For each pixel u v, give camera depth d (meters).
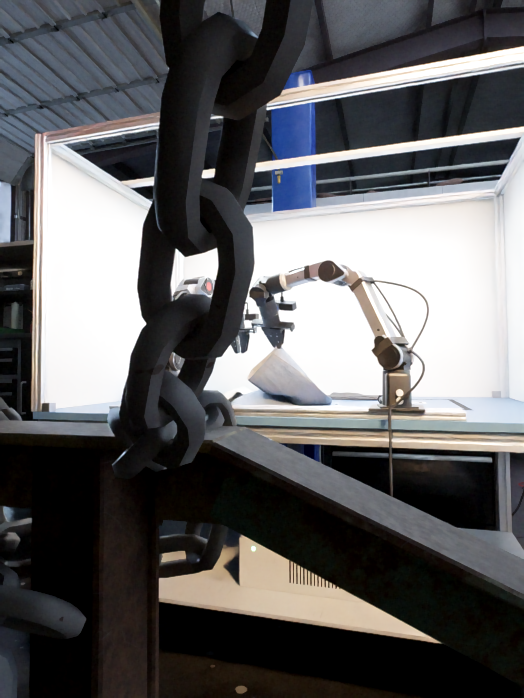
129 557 0.238
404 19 6.687
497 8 6.530
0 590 0.195
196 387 0.137
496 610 0.218
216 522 0.255
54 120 6.983
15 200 8.324
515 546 1.697
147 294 0.114
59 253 1.546
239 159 0.101
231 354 2.262
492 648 0.217
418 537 0.192
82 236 1.659
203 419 0.134
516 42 6.565
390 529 0.189
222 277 0.100
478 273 1.966
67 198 1.588
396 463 2.232
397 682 1.324
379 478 2.250
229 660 1.429
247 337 1.770
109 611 0.220
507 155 10.954
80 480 0.277
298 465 0.225
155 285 0.113
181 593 1.359
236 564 1.557
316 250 2.165
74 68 5.847
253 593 1.356
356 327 2.099
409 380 1.135
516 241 1.719
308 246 2.177
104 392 1.763
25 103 6.507
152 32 5.301
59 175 1.553
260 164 1.711
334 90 1.199
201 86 0.078
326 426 1.169
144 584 0.252
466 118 9.425
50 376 1.495
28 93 6.306
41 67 5.740
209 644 1.512
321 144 9.850
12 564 0.279
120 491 0.231
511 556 0.217
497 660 0.217
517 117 9.317
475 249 1.973
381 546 0.232
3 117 6.842
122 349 1.881
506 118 9.402
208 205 0.095
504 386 1.900
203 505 0.258
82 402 1.641
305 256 2.179
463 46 6.674
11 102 6.489
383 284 2.074
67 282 1.580
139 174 9.867
